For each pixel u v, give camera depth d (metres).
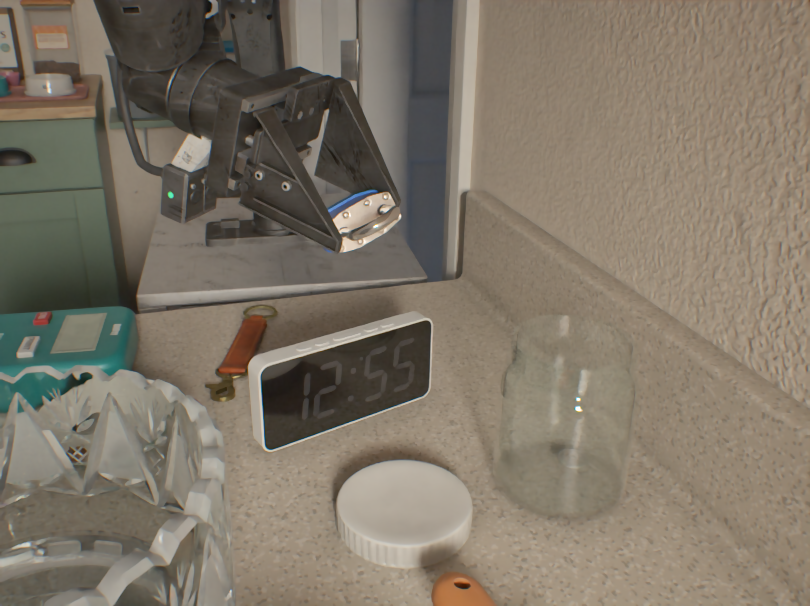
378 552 0.457
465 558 0.467
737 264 0.485
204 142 0.569
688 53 0.507
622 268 0.607
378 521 0.472
